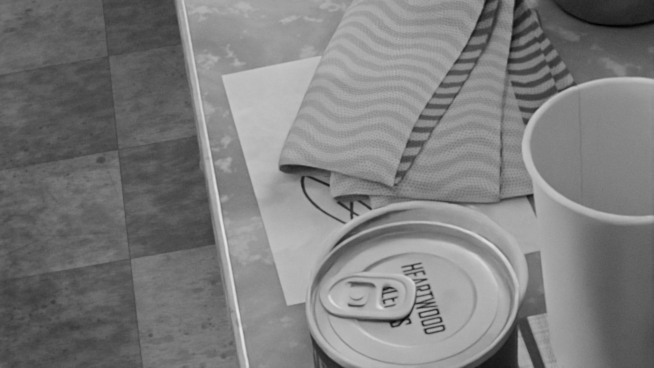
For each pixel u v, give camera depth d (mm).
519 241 732
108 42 2442
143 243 2092
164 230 2108
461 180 752
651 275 601
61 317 2001
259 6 892
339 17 877
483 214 747
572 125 642
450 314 546
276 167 786
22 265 2079
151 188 2174
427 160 760
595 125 647
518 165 758
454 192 751
